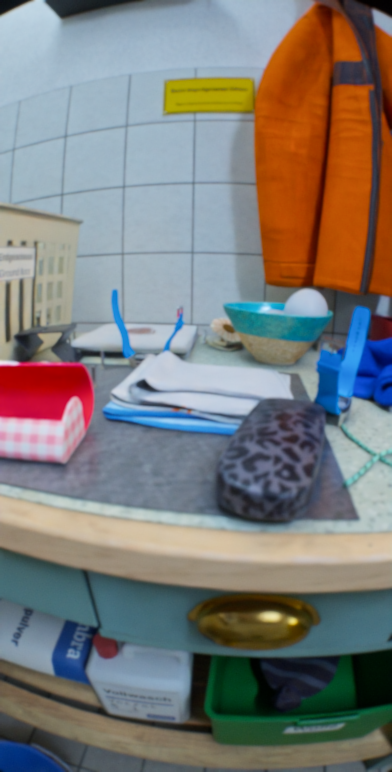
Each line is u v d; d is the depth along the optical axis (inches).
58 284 27.78
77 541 7.59
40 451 9.91
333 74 18.00
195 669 27.82
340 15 15.38
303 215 22.42
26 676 24.52
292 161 20.82
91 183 27.37
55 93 24.41
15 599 11.17
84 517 8.20
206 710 16.18
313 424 10.12
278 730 16.66
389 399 14.34
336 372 11.49
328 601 8.97
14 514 8.01
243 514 7.86
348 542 7.33
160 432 12.44
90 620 10.76
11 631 25.25
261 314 18.52
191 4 19.67
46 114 25.27
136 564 7.56
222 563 7.21
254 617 8.67
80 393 12.93
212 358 22.51
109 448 11.25
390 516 7.94
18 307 19.85
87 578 10.27
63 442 10.00
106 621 10.51
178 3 19.71
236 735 17.77
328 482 9.47
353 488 9.26
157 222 27.96
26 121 25.60
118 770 20.06
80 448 11.16
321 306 19.43
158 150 25.84
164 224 27.96
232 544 7.51
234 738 18.28
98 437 11.94
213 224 27.48
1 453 9.98
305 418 10.35
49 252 22.24
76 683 24.99
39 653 23.84
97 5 19.53
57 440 9.95
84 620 10.83
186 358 22.40
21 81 23.93
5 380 12.74
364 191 18.85
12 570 10.51
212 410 12.82
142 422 12.94
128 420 13.01
